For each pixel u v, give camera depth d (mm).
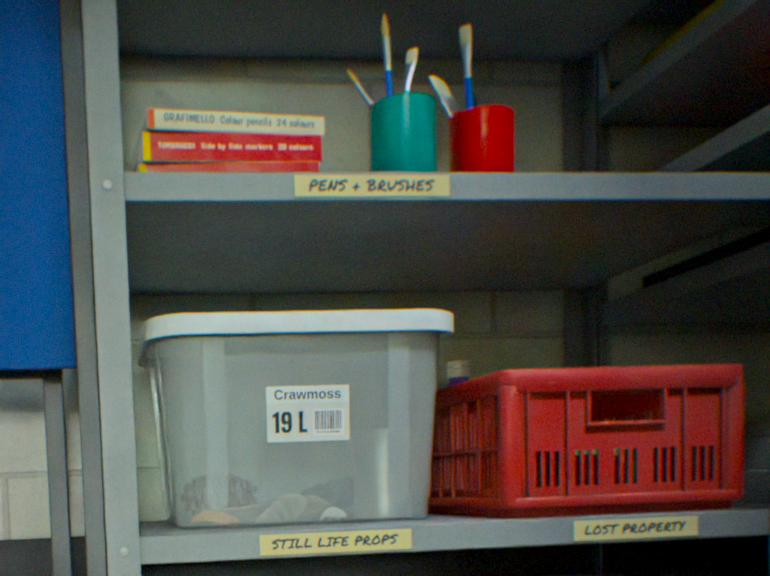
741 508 1039
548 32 1289
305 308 1374
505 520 970
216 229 1005
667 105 1327
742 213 1021
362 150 1366
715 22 1107
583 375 985
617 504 1008
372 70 1359
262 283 1284
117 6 1176
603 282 1419
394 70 1363
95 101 881
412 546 955
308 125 976
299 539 939
